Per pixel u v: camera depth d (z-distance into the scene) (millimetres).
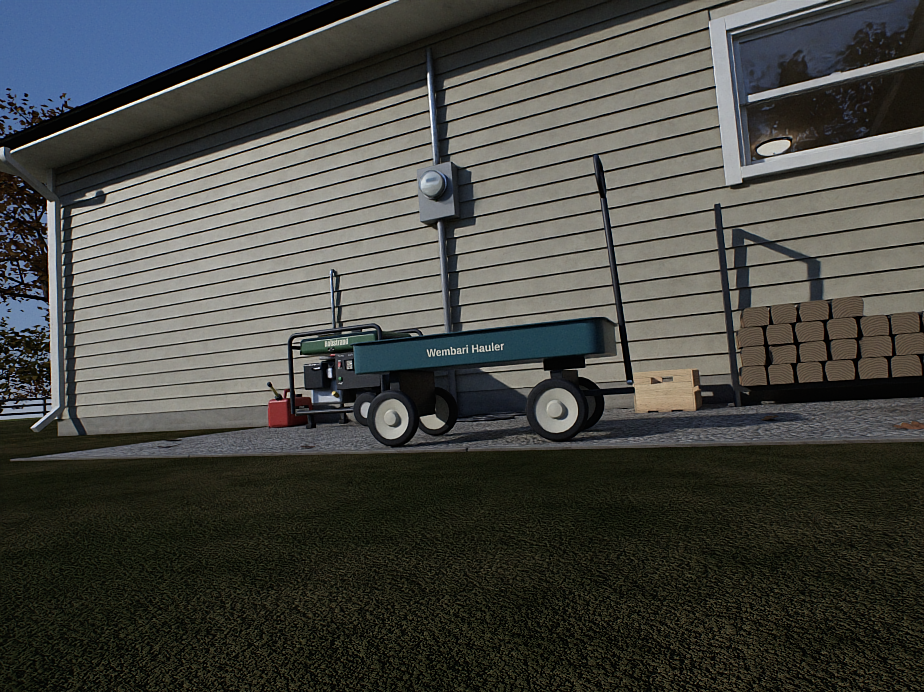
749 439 1504
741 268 3130
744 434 1623
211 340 4744
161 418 4950
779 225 3059
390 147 4080
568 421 1752
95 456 2491
